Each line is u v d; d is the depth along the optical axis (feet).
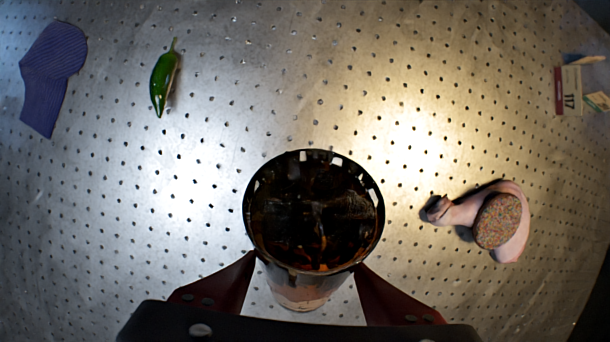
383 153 1.206
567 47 1.260
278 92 1.167
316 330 0.241
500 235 1.175
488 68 1.213
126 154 1.089
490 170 1.280
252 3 1.069
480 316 1.406
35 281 1.096
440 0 1.146
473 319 1.403
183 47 1.062
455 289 1.348
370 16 1.126
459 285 1.348
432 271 1.313
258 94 1.122
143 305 0.236
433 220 1.196
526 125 1.278
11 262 1.064
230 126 1.126
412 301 0.354
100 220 1.108
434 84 1.193
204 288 0.332
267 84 1.120
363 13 1.132
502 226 1.162
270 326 0.239
